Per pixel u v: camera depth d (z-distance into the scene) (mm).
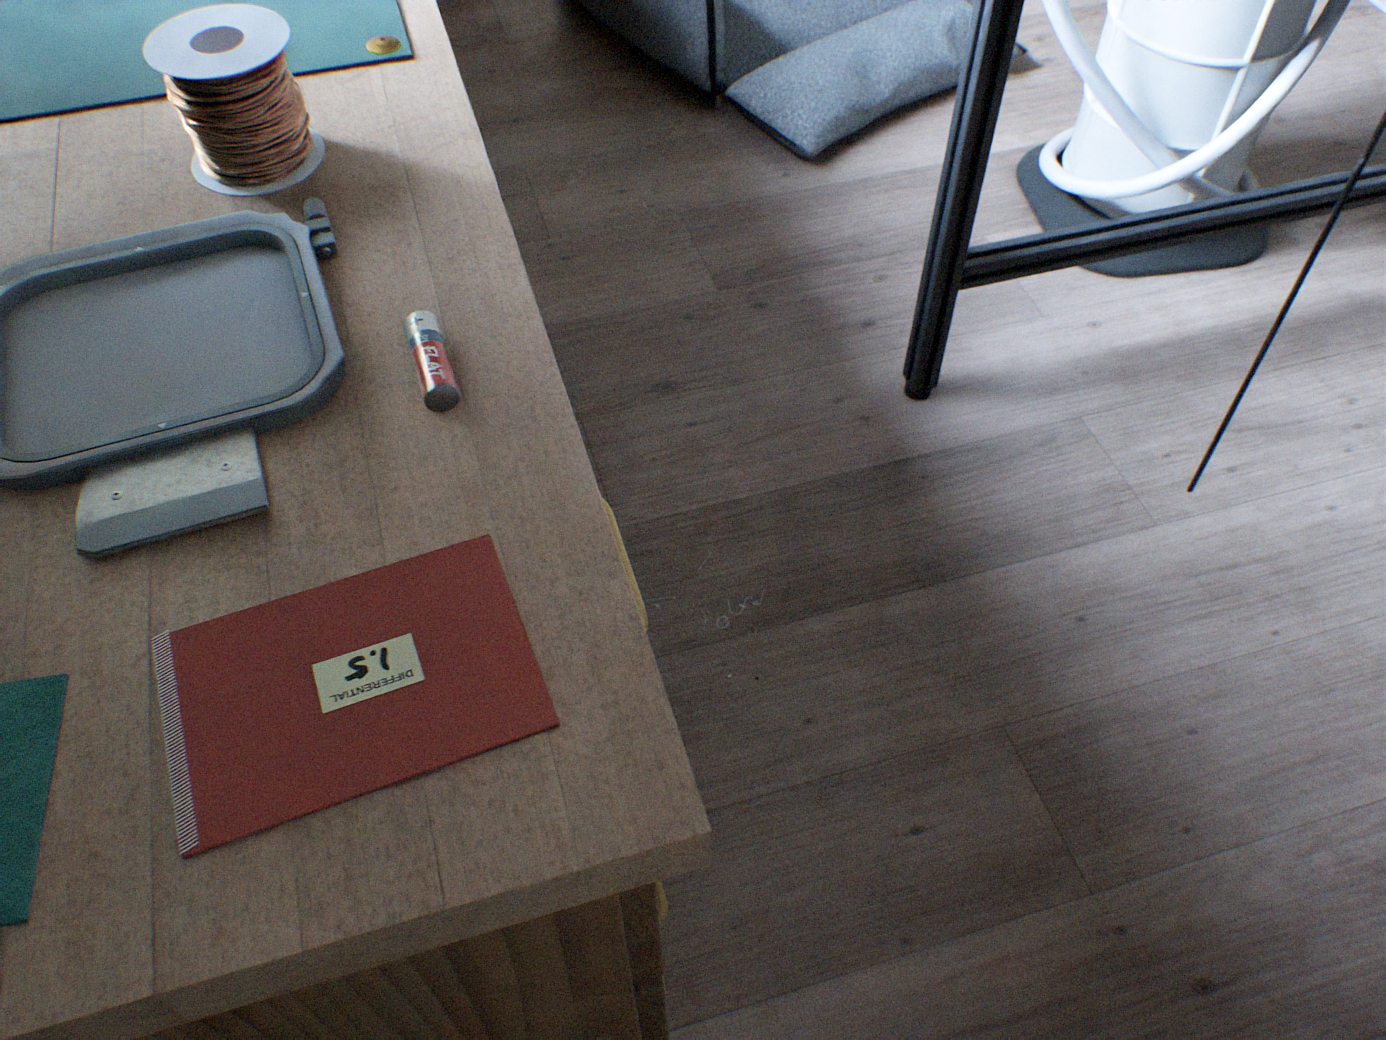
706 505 1411
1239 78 1480
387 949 345
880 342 1592
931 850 1136
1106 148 1629
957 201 1269
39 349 483
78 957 327
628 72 2026
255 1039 402
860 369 1559
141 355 480
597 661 388
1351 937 1081
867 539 1377
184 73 504
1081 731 1217
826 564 1354
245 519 427
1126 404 1516
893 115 1939
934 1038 1027
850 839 1143
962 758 1198
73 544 420
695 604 1320
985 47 1125
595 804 356
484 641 390
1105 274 1675
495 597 401
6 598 405
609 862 345
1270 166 1844
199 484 430
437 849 347
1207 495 1418
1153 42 1488
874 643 1286
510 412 460
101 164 567
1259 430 1486
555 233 1744
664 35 1896
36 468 428
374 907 336
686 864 365
